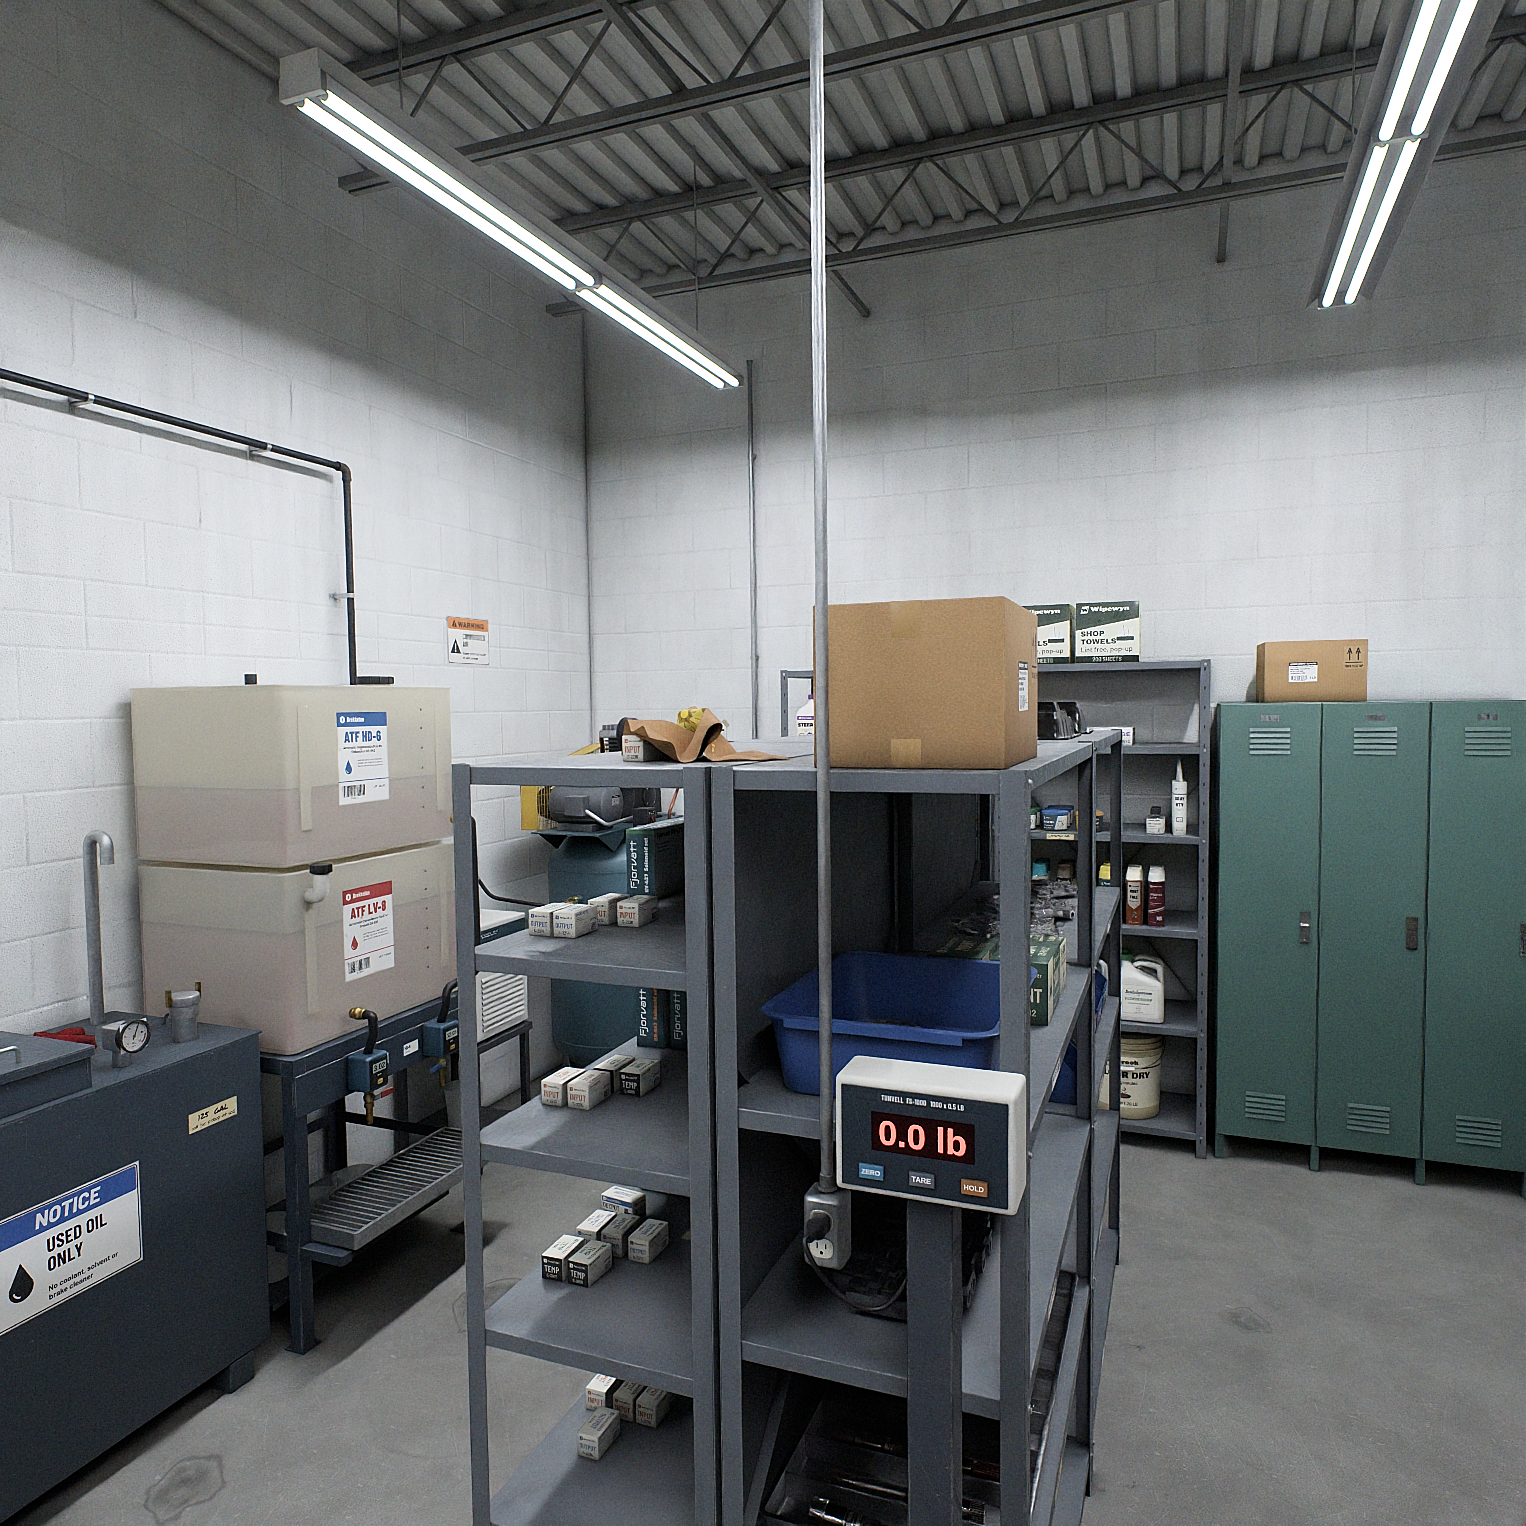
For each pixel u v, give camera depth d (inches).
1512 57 148.73
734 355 211.39
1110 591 187.50
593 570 225.88
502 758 198.55
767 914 72.24
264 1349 121.85
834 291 203.13
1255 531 178.46
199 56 136.89
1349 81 151.42
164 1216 106.29
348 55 142.48
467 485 188.41
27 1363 93.81
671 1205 88.17
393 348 170.57
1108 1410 109.53
